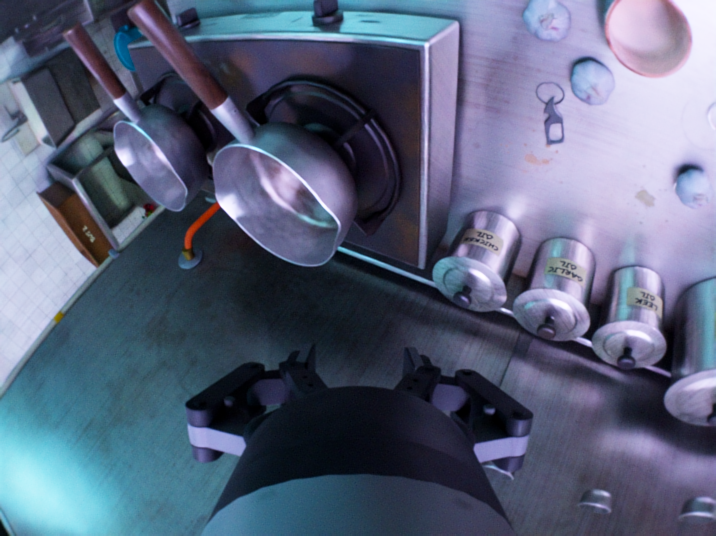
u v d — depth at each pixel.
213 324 0.667
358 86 0.388
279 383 0.181
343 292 0.689
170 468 0.497
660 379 0.506
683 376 0.368
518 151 0.473
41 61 1.341
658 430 0.453
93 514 0.435
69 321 0.696
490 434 0.135
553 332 0.474
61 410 0.558
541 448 0.477
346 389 0.101
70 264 2.045
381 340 0.621
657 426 0.458
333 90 0.396
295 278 0.719
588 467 0.445
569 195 0.475
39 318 1.902
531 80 0.393
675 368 0.403
